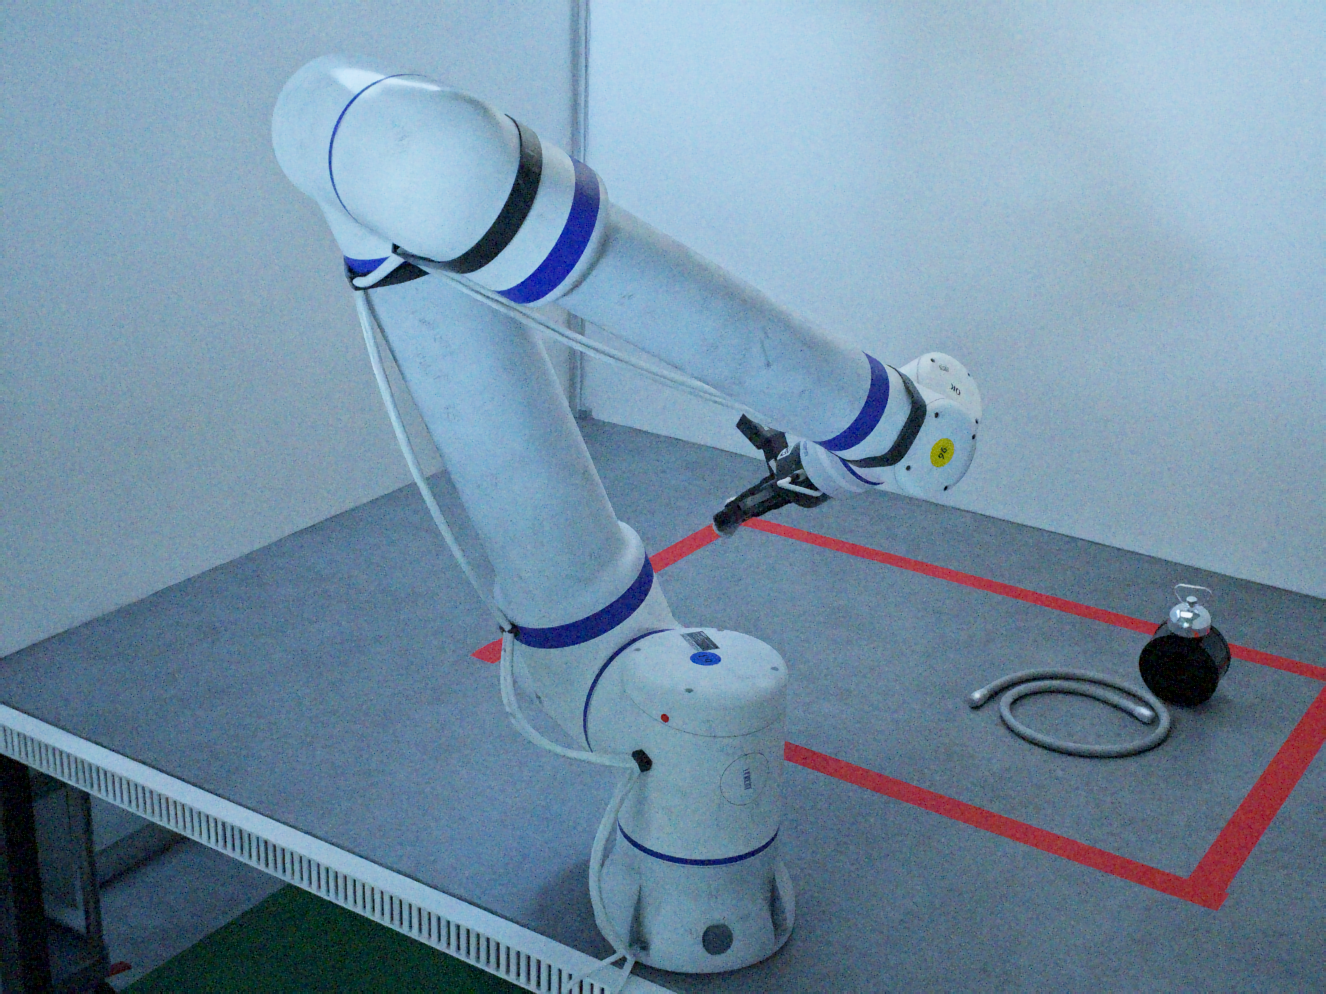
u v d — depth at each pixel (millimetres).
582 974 1729
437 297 1577
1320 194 2446
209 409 2505
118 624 2401
